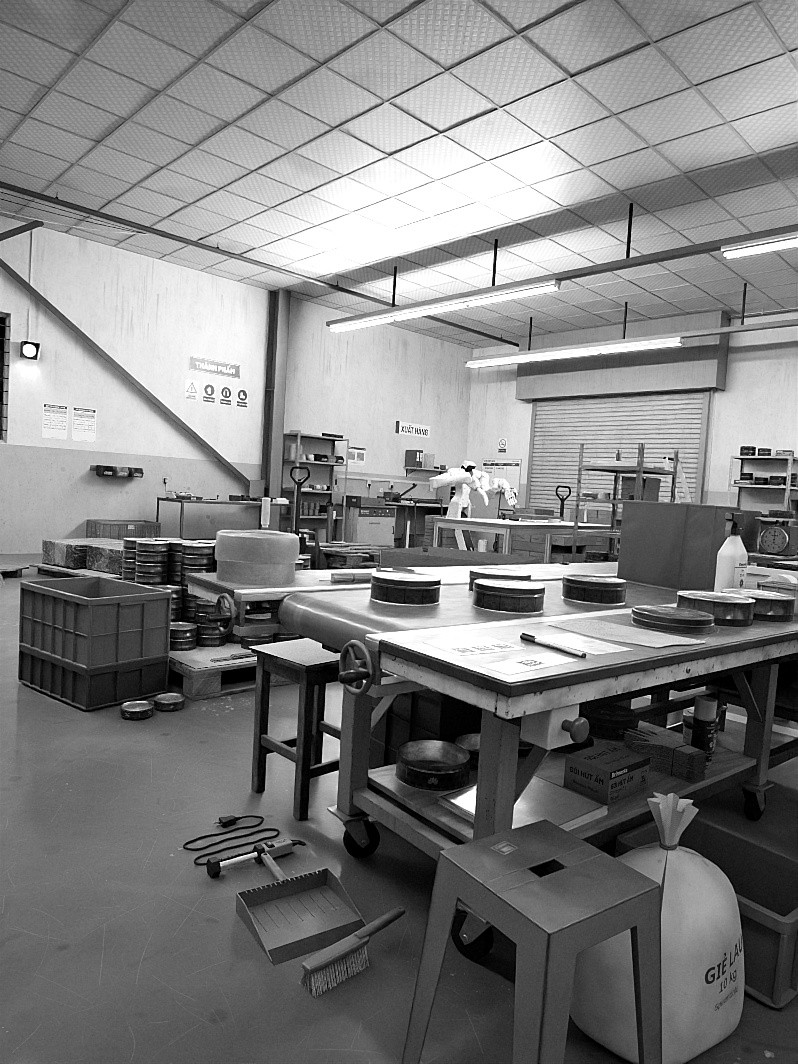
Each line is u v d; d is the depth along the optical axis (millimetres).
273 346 10527
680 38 4210
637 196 6465
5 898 1621
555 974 959
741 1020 1366
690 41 4231
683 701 2917
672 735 2403
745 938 1451
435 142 5703
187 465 9751
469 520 5685
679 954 1215
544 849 1181
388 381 12241
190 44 4569
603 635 1358
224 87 5063
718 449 10340
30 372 8240
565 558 7525
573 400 12026
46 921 1548
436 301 8377
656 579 2263
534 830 1248
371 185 6595
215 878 1768
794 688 2811
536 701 1018
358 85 4942
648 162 5801
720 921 1262
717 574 1869
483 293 7860
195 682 3180
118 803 2141
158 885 1720
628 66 4527
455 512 6777
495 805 1442
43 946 1464
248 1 4126
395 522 12662
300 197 6968
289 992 1380
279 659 2147
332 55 4612
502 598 1593
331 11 4172
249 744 2702
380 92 5019
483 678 1011
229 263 9229
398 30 4315
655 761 2056
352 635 1438
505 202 6799
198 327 9679
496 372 13316
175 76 4951
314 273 9474
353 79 4875
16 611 4938
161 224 7927
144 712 2898
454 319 11507
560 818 1681
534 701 1015
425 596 1625
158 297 9243
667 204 6592
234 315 10048
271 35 4426
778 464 9743
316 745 2433
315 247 8419
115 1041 1227
